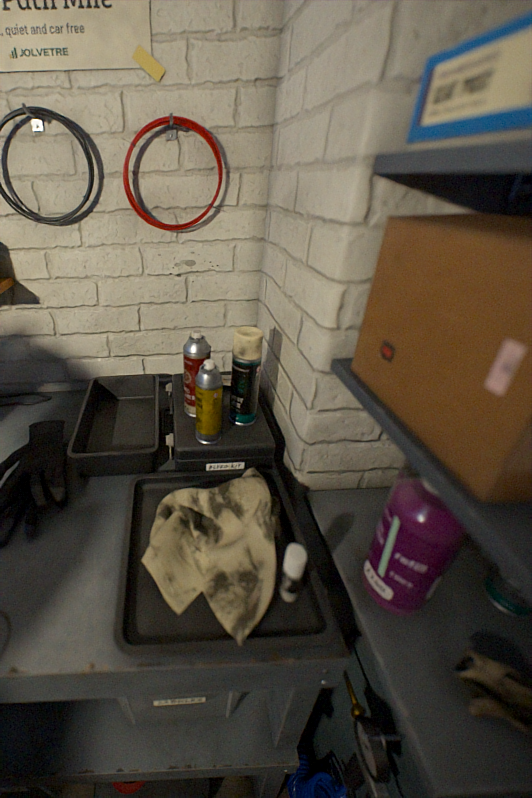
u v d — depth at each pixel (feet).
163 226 2.416
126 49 2.013
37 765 2.066
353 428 1.911
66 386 3.134
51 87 2.100
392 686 1.309
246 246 2.578
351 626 2.306
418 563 1.328
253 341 1.963
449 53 0.946
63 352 2.966
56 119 2.103
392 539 1.386
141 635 1.433
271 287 2.443
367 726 1.757
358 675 2.241
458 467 0.997
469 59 0.886
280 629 1.434
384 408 1.310
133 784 2.739
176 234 2.526
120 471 2.188
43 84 2.092
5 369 3.035
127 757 2.082
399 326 1.227
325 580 2.635
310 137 1.694
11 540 1.848
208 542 1.700
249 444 2.098
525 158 0.737
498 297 0.854
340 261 1.475
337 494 2.089
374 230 1.410
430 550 1.278
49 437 2.368
